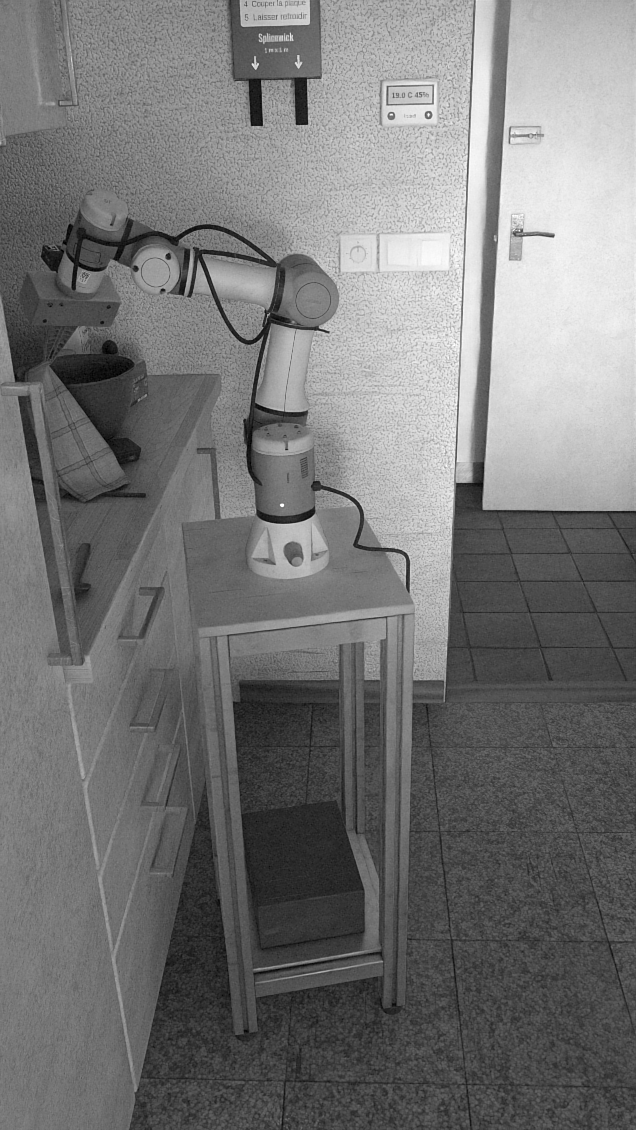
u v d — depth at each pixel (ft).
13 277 6.957
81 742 3.929
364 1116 5.087
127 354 7.177
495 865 6.687
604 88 9.898
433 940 6.119
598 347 11.074
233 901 5.046
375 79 6.299
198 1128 5.049
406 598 4.475
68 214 6.749
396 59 6.243
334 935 5.535
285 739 8.023
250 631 4.331
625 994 5.723
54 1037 3.562
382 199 6.627
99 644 3.843
